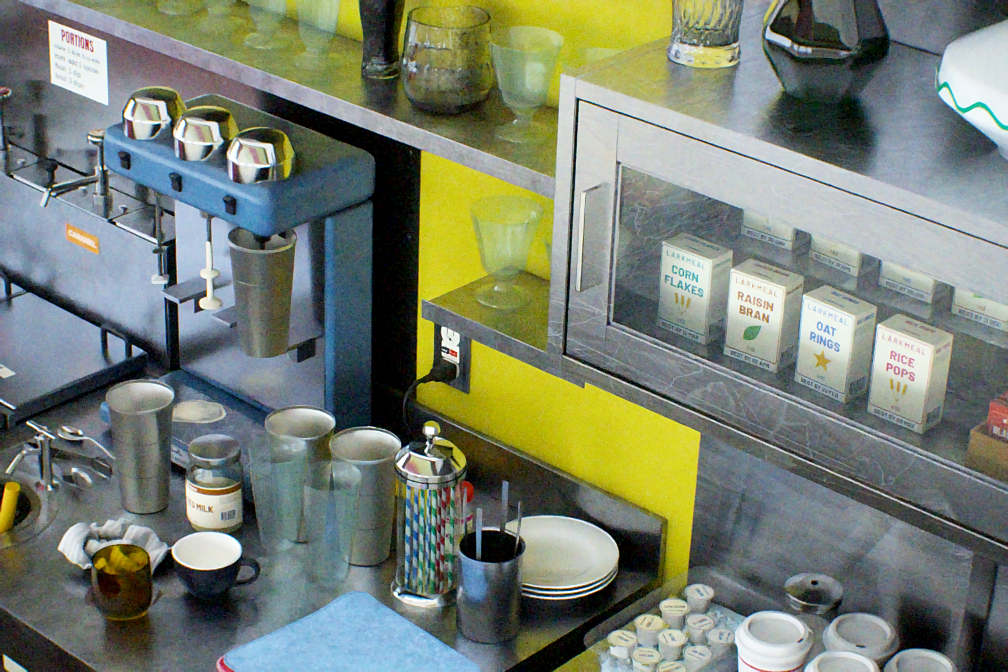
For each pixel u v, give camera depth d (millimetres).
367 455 3069
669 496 3010
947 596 2736
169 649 2867
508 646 2901
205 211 3080
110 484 3232
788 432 2340
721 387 2384
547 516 3120
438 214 3139
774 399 2338
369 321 3233
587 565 3032
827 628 2758
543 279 3035
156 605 2957
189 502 3106
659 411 2452
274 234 3023
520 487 3190
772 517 2895
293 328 3227
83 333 3594
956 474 2206
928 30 2489
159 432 3102
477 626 2895
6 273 3706
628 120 2350
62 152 3717
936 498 2233
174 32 3147
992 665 2721
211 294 3211
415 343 3260
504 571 2858
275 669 2822
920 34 2498
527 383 3128
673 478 2994
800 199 2229
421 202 3155
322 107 2936
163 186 3116
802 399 2319
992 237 2080
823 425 2304
